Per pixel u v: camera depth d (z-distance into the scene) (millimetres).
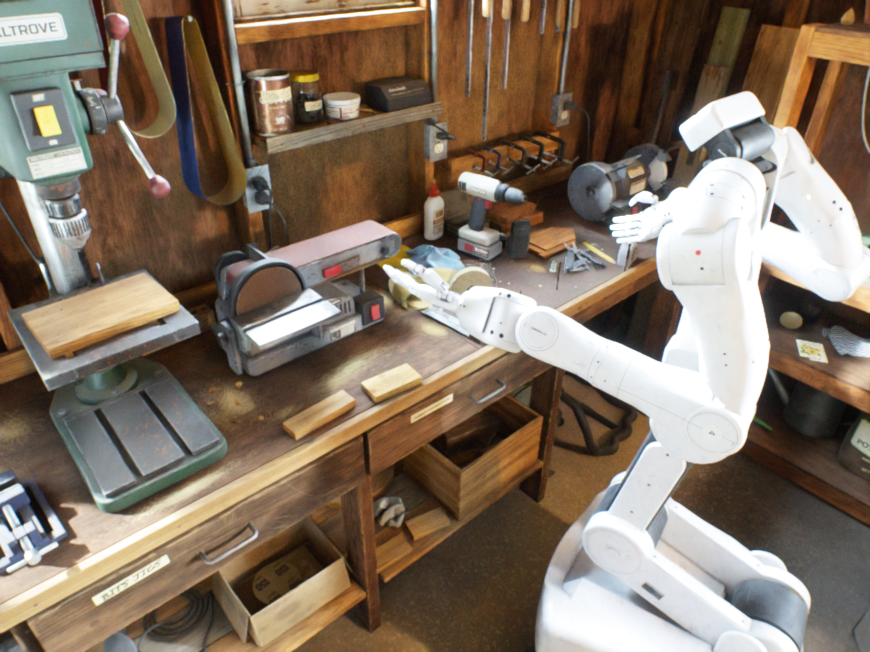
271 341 1200
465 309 1089
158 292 1086
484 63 2064
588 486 2230
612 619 1404
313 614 1598
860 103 2102
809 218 1139
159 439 1168
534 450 2007
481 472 1822
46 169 854
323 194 1857
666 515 1467
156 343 1007
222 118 1449
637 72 2543
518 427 2044
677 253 830
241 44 1510
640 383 958
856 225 1137
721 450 914
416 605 1837
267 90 1473
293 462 1198
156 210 1543
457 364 1440
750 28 2278
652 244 1980
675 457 1238
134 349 986
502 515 2119
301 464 1215
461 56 1986
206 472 1153
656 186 2137
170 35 1354
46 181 867
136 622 1571
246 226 1659
